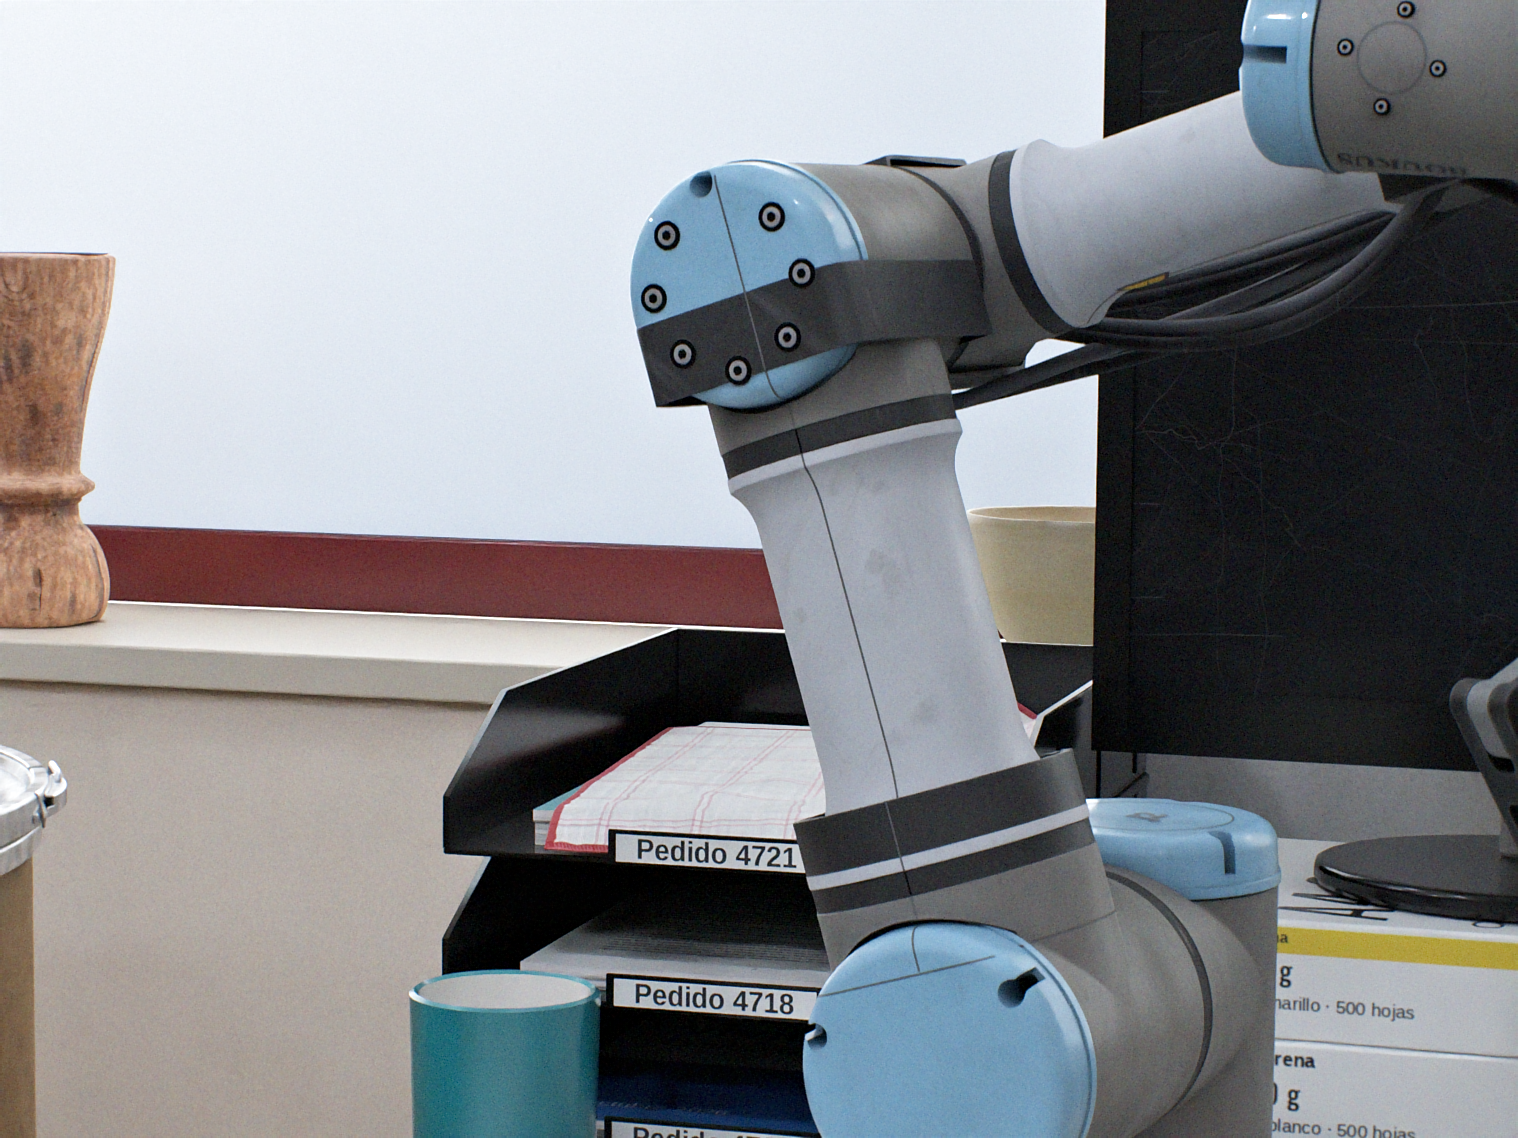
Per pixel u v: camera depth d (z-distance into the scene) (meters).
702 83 2.777
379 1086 2.645
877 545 1.108
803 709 1.929
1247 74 1.027
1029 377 1.228
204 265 2.907
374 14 2.846
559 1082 1.501
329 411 2.890
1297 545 1.671
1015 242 1.175
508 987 1.565
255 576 2.899
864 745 1.111
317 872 2.642
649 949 1.674
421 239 2.853
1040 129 2.708
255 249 2.894
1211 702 1.689
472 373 2.853
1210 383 1.676
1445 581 1.652
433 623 2.807
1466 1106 1.599
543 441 2.842
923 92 2.730
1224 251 1.167
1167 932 1.162
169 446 2.931
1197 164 1.151
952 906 1.091
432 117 2.841
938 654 1.108
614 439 2.825
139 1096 2.700
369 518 2.889
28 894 1.983
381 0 2.843
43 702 2.690
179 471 2.931
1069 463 2.727
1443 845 1.736
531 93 2.816
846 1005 1.097
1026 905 1.094
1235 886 1.199
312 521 2.903
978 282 1.169
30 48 2.931
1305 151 1.034
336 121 2.864
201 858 2.666
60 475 2.754
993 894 1.092
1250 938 1.207
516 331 2.839
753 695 1.935
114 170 2.921
